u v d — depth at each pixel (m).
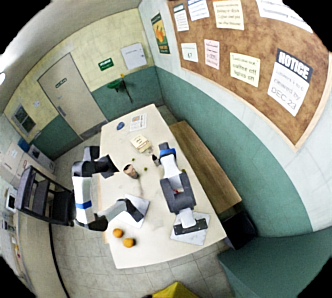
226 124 0.865
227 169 1.138
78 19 0.461
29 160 1.359
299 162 0.320
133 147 1.106
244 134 0.700
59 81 1.374
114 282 0.859
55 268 0.758
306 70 0.115
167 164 0.476
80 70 1.457
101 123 2.533
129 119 1.395
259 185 0.692
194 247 0.561
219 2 0.176
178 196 0.374
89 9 0.361
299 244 0.204
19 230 0.531
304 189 0.294
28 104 1.202
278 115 0.368
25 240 0.547
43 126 1.794
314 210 0.205
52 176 1.984
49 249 0.970
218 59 0.544
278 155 0.458
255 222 0.818
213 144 1.251
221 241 1.054
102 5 0.407
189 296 0.603
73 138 2.463
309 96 0.163
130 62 1.653
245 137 0.702
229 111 0.755
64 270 0.851
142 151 1.049
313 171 0.234
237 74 0.487
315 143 0.207
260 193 0.695
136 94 2.338
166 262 1.026
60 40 0.727
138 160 1.007
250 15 0.139
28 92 1.033
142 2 0.642
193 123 1.573
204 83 0.874
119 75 1.884
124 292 0.757
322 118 0.139
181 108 1.770
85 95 1.886
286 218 0.424
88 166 0.391
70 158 2.421
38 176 1.530
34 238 0.785
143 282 0.872
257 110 0.483
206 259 0.965
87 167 0.385
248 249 0.661
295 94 0.227
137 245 0.619
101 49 1.335
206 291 0.682
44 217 0.905
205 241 0.569
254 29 0.194
